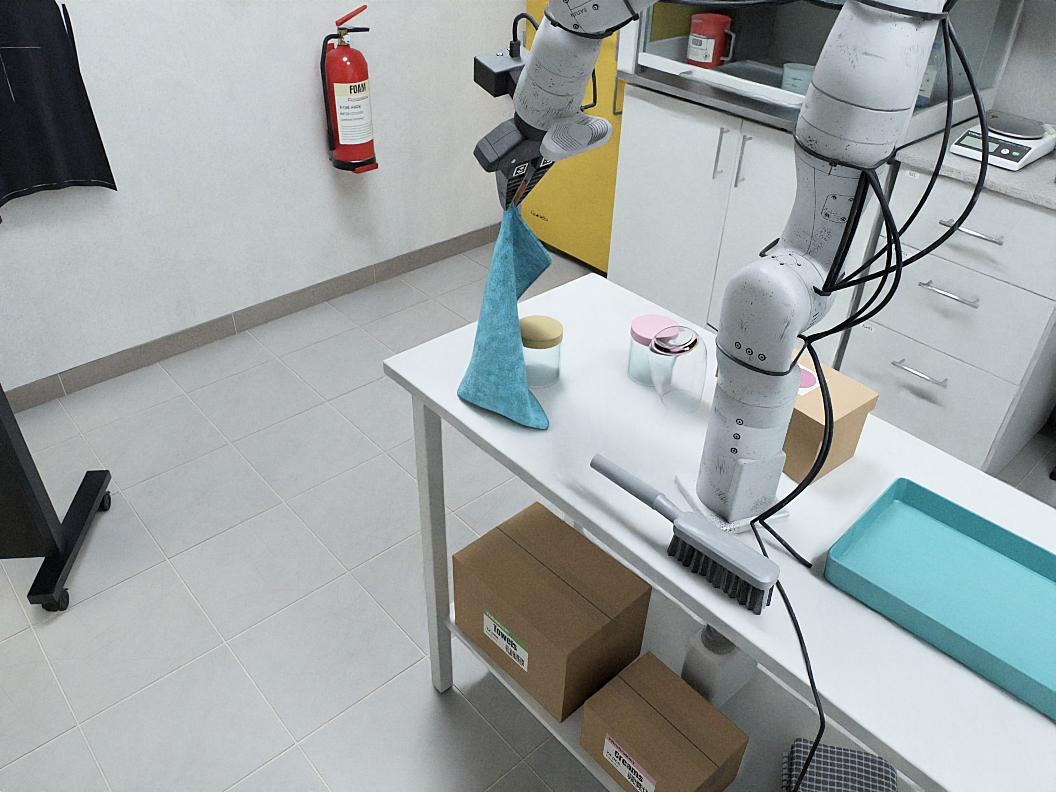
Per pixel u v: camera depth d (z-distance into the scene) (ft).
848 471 3.607
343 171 9.688
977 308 6.696
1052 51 7.376
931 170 6.631
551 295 4.843
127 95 7.687
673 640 5.261
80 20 7.132
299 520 7.194
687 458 3.654
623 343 4.428
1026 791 2.412
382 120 9.727
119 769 5.276
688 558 3.092
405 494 7.504
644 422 3.861
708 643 4.560
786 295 2.672
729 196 8.351
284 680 5.871
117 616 6.283
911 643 2.854
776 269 2.707
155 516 7.181
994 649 2.822
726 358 2.954
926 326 7.221
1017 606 2.982
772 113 7.528
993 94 7.788
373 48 9.209
